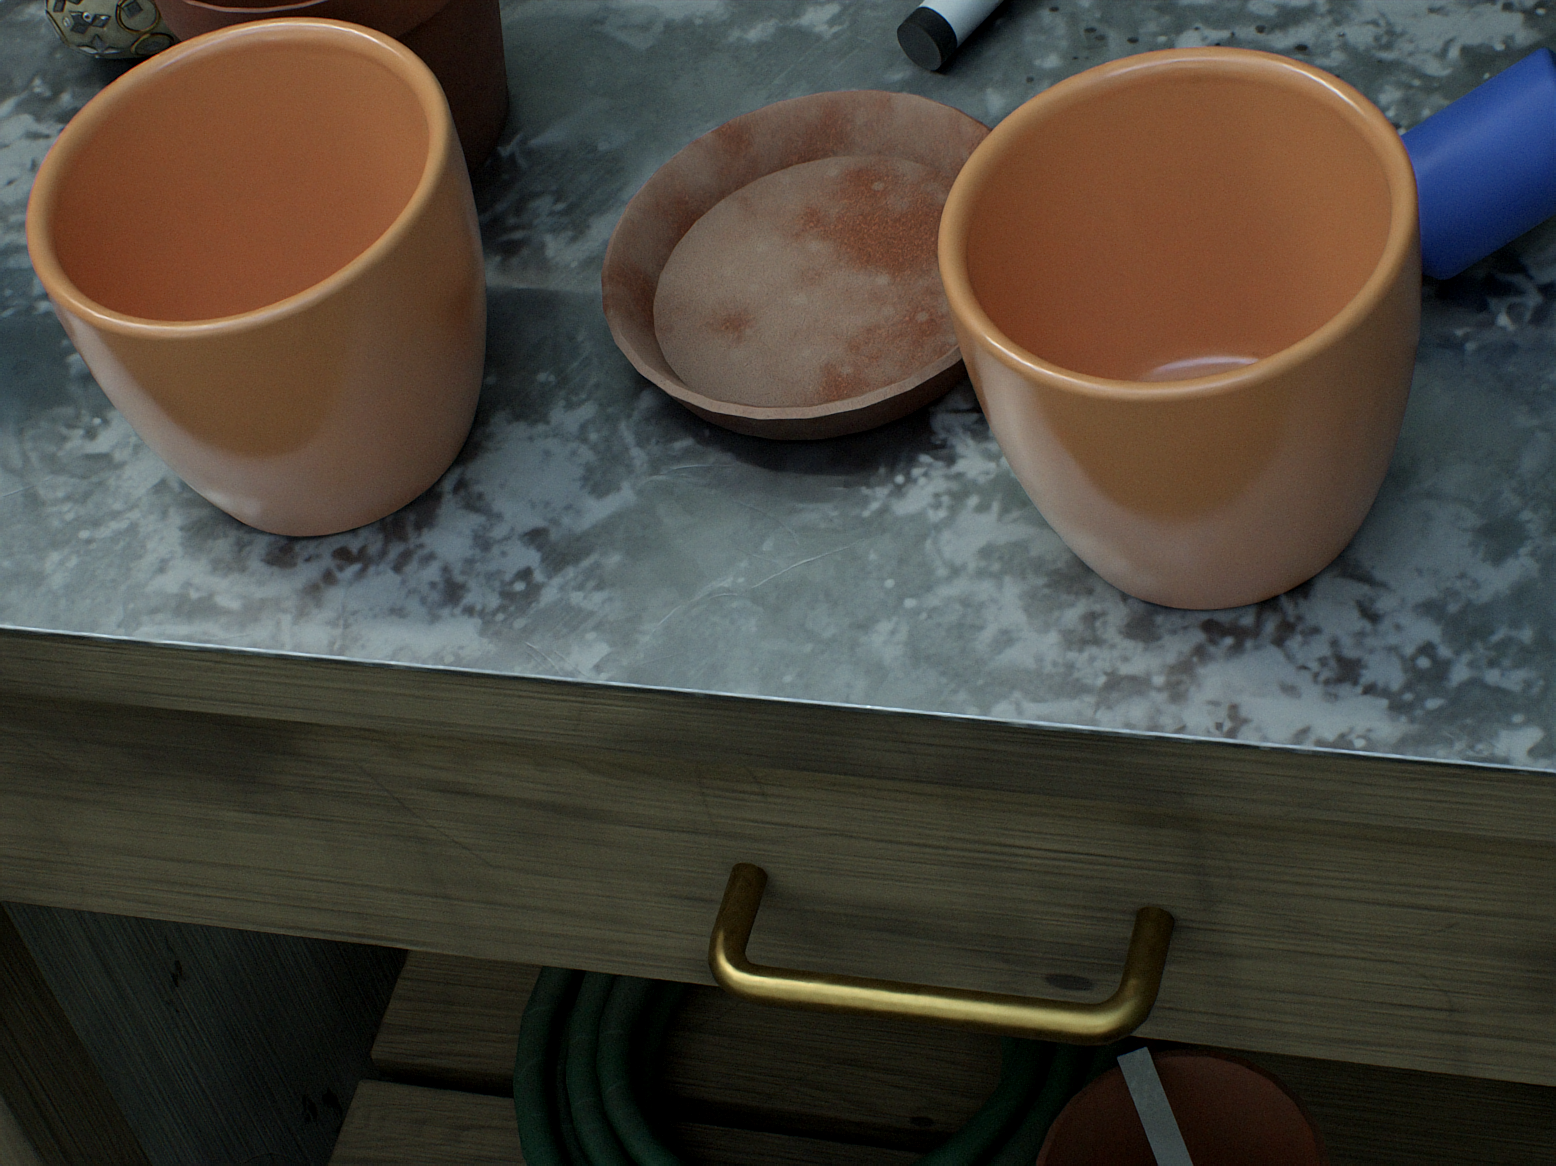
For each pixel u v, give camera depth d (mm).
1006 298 957
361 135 1045
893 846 1026
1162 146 963
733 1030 1691
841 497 1008
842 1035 1677
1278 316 986
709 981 1106
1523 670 924
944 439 1014
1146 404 874
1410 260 890
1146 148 963
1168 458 888
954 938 1053
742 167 1085
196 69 1031
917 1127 1641
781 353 1039
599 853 1069
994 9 1118
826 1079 1664
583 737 1005
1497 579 944
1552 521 953
